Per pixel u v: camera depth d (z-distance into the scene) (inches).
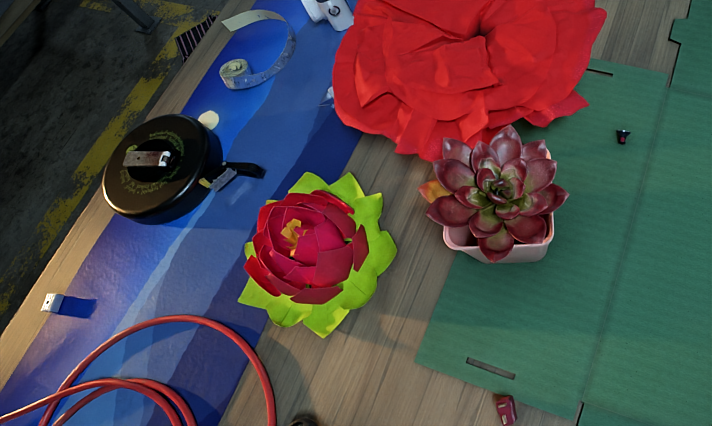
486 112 14.04
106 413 14.02
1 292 54.56
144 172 15.95
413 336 13.96
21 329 15.54
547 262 14.25
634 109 15.94
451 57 15.03
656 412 12.32
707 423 12.06
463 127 14.23
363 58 15.56
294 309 14.51
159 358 14.53
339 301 14.49
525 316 13.70
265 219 14.99
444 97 14.51
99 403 14.16
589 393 12.70
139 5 72.01
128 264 15.98
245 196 16.50
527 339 13.44
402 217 15.51
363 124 14.75
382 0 16.58
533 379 13.00
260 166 16.92
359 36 16.12
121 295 15.54
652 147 15.33
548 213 12.78
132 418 13.89
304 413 13.44
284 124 17.53
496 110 14.53
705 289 13.39
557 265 14.18
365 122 14.75
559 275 14.05
